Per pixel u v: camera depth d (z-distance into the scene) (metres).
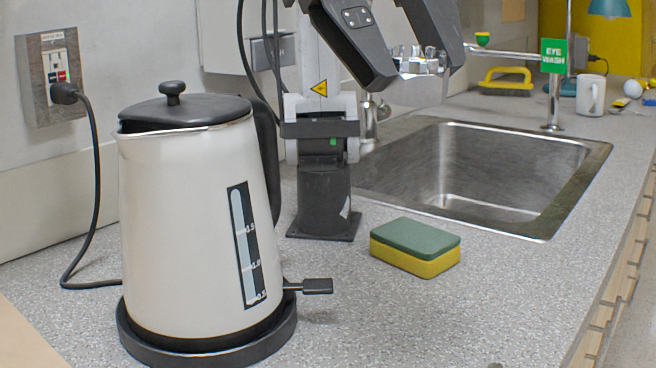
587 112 1.240
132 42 0.776
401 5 0.421
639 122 1.168
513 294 0.540
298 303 0.561
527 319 0.492
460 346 0.466
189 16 0.845
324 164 0.687
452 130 1.236
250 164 0.464
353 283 0.594
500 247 0.645
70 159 0.716
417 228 0.645
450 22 0.396
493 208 1.175
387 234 0.635
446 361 0.448
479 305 0.528
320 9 0.390
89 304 0.567
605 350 0.882
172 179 0.431
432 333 0.491
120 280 0.608
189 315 0.449
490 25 1.729
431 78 0.362
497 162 1.172
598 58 1.810
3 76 0.640
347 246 0.682
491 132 1.172
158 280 0.448
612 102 1.387
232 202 0.448
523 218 1.110
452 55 0.383
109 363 0.467
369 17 0.372
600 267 0.566
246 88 0.958
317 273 0.621
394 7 1.273
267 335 0.471
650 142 1.008
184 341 0.455
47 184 0.694
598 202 0.745
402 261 0.610
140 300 0.464
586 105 1.238
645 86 1.513
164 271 0.445
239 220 0.453
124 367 0.462
